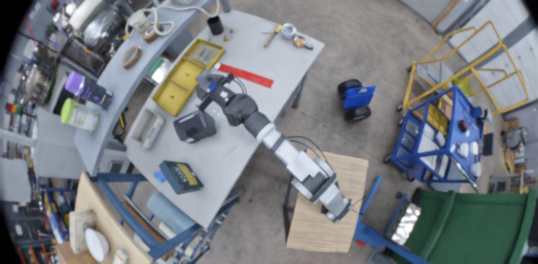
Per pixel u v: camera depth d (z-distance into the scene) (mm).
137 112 1733
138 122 704
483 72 1641
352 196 731
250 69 809
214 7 1997
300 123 1691
